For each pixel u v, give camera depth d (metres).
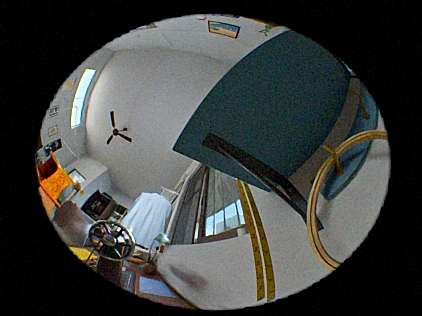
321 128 0.098
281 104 0.089
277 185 0.166
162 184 2.918
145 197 0.951
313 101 0.076
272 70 0.062
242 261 0.100
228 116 0.103
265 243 0.083
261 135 0.114
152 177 2.763
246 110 0.098
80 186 1.329
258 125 0.107
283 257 0.061
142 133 1.981
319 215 0.069
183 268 0.176
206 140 0.117
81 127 1.427
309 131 0.104
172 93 1.508
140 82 1.247
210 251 0.180
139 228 0.618
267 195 0.178
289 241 0.078
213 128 0.112
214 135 0.114
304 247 0.051
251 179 0.156
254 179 0.156
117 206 2.831
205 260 0.160
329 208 0.061
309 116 0.091
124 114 1.659
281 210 0.130
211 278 0.089
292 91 0.076
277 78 0.069
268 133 0.112
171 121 1.856
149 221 0.753
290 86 0.072
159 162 2.442
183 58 1.001
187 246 0.281
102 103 1.327
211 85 1.435
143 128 1.912
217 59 1.041
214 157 0.134
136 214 0.722
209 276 0.098
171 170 2.581
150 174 2.696
